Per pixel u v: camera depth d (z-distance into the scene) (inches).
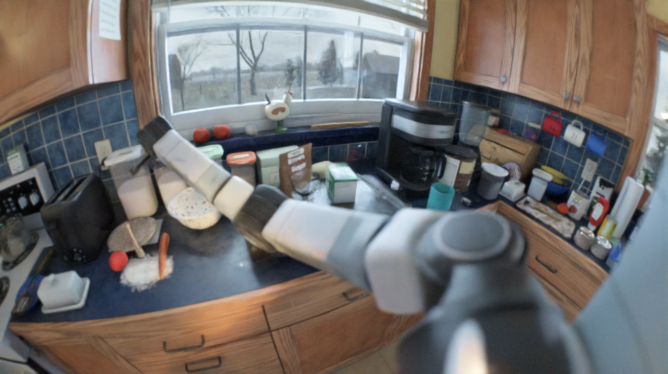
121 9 15.68
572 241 23.64
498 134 44.54
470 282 4.98
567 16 19.77
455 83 49.09
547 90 29.21
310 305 22.73
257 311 19.67
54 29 7.79
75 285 12.52
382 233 8.99
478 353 3.15
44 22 6.50
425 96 46.22
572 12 18.40
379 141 37.52
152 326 14.31
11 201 13.70
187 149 16.20
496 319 3.59
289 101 34.79
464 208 31.50
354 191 26.50
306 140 39.34
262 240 14.40
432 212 9.05
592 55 18.79
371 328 34.23
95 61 12.94
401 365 4.64
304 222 12.25
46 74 9.35
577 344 2.51
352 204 26.65
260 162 31.78
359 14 31.76
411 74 45.16
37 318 8.43
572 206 29.11
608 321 2.24
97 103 21.04
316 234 11.27
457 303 4.74
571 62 22.90
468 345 3.39
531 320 3.21
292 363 28.28
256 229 14.30
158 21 22.55
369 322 32.52
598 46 17.00
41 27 6.52
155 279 17.54
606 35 14.62
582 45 19.64
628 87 14.42
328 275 20.64
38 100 9.62
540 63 28.78
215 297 17.15
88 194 17.74
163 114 28.88
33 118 14.82
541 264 27.70
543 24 24.91
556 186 33.53
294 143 38.61
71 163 21.64
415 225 8.67
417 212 9.40
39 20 5.91
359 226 10.35
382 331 37.43
